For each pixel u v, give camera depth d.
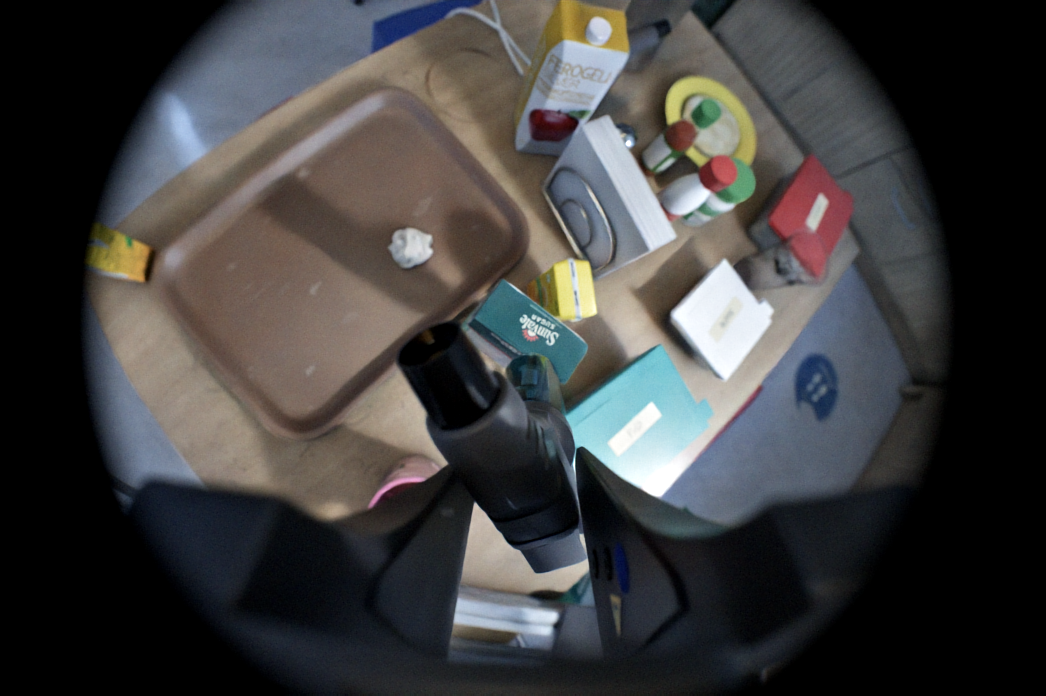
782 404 1.449
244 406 0.393
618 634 0.080
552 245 0.492
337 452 0.411
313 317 0.416
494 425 0.095
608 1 0.558
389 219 0.445
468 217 0.467
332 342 0.418
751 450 1.394
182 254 0.385
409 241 0.417
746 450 1.389
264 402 0.388
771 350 0.558
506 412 0.097
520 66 0.509
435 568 0.084
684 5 0.421
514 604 0.414
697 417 0.443
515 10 0.517
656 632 0.058
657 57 0.566
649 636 0.061
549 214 0.496
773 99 1.402
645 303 0.515
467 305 0.438
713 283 0.489
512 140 0.494
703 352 0.476
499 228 0.475
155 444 0.956
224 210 0.394
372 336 0.429
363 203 0.440
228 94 1.090
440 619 0.089
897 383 1.645
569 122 0.420
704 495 1.330
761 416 1.419
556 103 0.386
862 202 1.364
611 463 0.412
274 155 0.404
